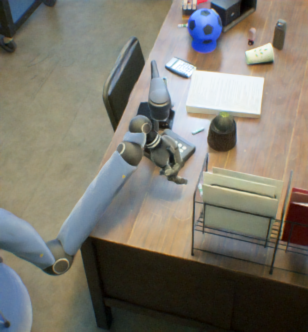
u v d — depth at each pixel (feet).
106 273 7.914
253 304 7.440
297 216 5.887
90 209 6.682
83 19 13.788
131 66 9.012
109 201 6.731
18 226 6.352
